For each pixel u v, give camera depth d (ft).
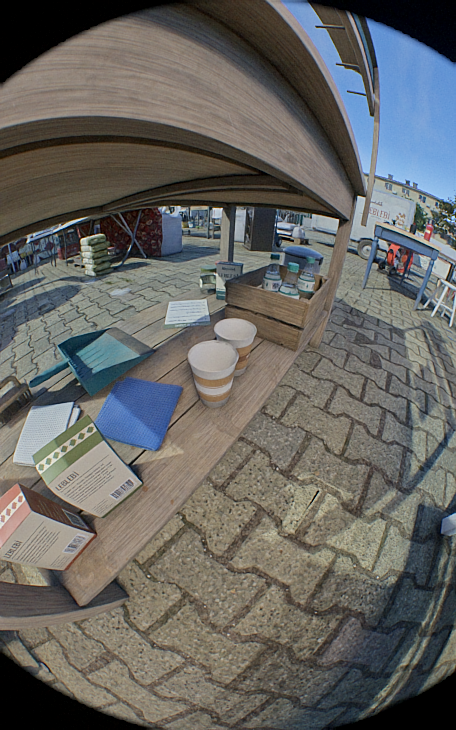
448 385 2.729
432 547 0.914
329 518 1.344
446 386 2.690
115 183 0.591
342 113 0.341
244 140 0.303
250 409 1.382
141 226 7.116
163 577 0.924
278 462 1.753
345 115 0.368
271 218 8.485
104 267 5.913
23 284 6.824
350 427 2.078
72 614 0.248
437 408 2.285
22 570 0.484
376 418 2.166
